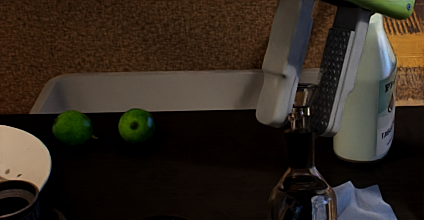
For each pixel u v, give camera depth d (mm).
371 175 863
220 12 1440
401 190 839
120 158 890
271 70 474
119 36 1455
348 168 874
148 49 1472
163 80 1423
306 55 1496
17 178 832
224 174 863
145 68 1493
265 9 1441
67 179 853
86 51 1468
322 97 503
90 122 904
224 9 1437
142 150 905
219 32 1460
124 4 1423
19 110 1530
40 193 831
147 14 1435
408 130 946
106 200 821
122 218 794
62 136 884
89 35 1451
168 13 1436
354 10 501
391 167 877
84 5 1420
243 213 802
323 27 1467
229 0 1428
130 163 881
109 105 1435
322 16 1455
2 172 851
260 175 862
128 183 847
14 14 1423
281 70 467
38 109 1309
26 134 890
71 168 872
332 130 498
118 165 877
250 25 1456
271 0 1433
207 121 962
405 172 868
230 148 909
